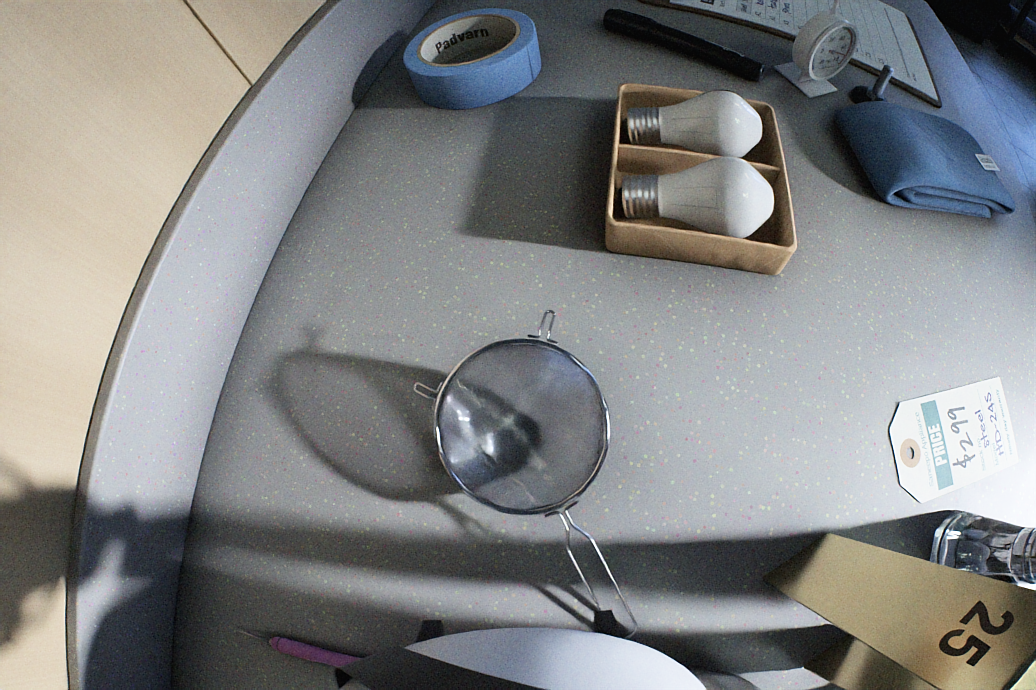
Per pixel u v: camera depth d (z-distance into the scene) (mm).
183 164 201
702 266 241
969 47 1268
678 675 64
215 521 254
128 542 203
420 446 243
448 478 237
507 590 222
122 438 194
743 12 282
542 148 273
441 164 282
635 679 58
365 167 293
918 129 207
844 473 208
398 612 226
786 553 205
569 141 272
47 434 154
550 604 217
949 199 213
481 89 274
